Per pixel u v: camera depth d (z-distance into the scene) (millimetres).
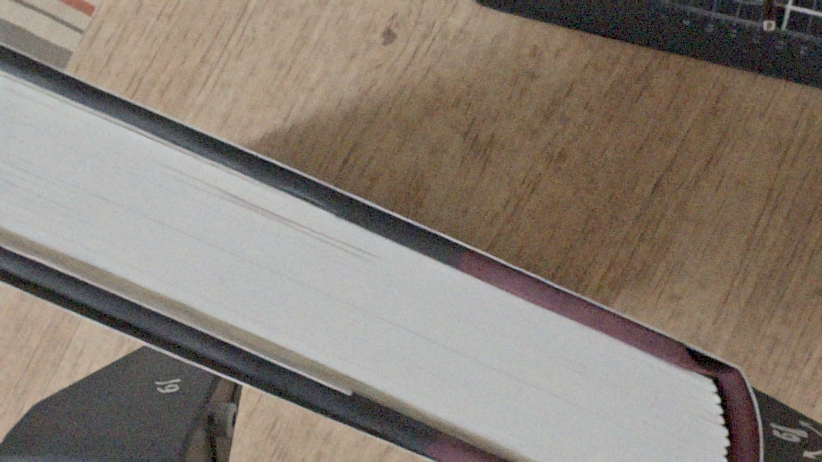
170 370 120
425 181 300
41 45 1256
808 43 291
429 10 302
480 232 298
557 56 299
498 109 299
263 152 303
